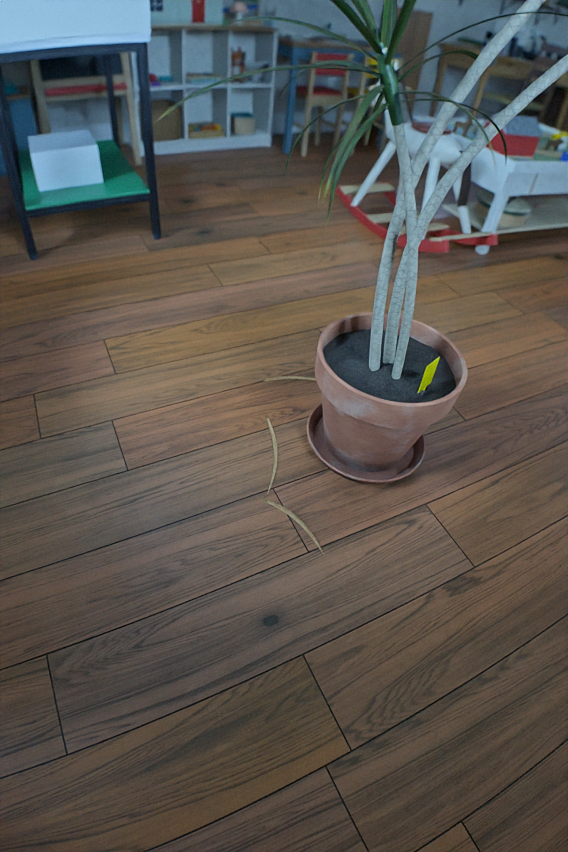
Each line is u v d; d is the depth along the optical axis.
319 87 2.991
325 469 1.215
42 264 1.865
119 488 1.130
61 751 0.737
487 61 0.637
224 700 0.822
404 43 3.277
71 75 2.357
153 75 2.704
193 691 0.829
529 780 0.739
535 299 1.944
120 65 2.440
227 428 1.293
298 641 0.907
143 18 1.433
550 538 1.108
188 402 1.355
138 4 1.395
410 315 0.932
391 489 1.184
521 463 1.276
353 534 1.086
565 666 0.889
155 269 1.881
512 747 0.781
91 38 1.421
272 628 0.922
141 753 0.749
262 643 0.900
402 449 1.129
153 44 2.728
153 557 1.011
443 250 1.891
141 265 1.897
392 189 2.486
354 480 1.180
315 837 0.677
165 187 2.536
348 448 1.148
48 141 1.854
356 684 0.856
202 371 1.456
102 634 0.888
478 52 3.176
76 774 0.715
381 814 0.704
